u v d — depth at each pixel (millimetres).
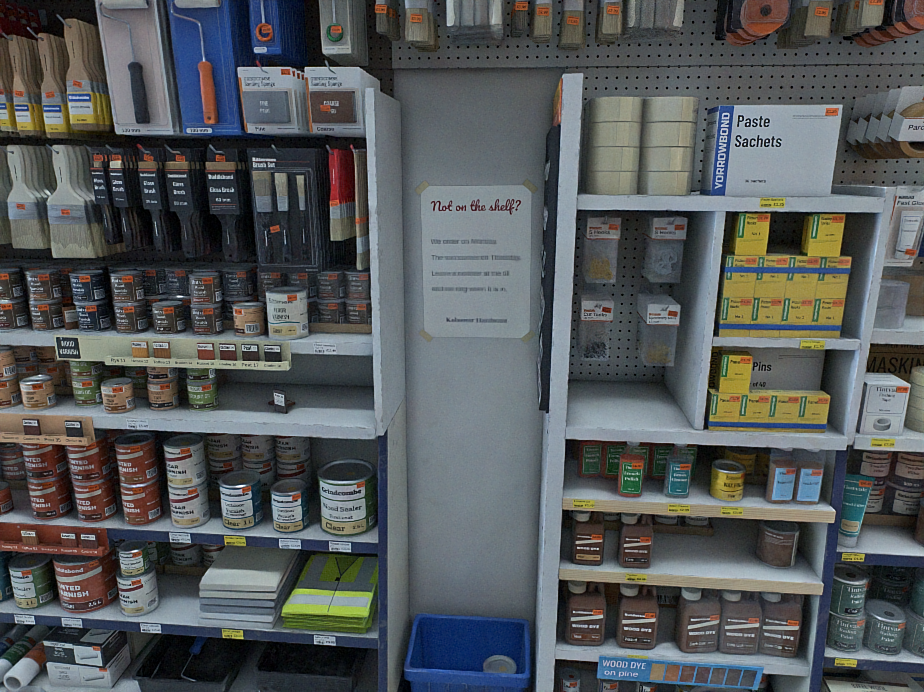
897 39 1625
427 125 1799
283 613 1832
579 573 1662
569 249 1464
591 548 1662
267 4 1517
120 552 1847
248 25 1646
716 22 1570
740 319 1478
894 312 1519
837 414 1564
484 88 1761
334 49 1542
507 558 2111
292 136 1776
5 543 1863
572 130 1400
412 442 2040
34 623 1899
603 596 1708
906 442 1510
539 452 2009
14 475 2053
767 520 1714
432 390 1991
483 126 1786
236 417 1730
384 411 1679
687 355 1636
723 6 1522
